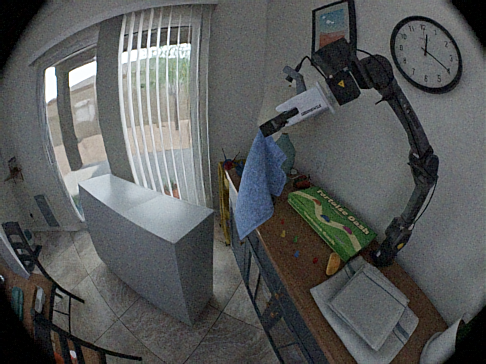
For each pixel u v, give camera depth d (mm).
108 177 1084
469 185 165
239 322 890
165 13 763
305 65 823
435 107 254
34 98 463
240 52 1159
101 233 834
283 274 450
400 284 337
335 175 787
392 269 402
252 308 996
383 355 134
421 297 250
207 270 916
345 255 463
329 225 572
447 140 238
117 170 1179
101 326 551
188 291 704
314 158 930
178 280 626
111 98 885
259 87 1374
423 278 295
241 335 799
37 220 920
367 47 423
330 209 657
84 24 401
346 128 671
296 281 426
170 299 720
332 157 791
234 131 1510
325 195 749
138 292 878
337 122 716
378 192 550
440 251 254
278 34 973
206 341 732
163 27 874
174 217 746
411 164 311
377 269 384
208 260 910
